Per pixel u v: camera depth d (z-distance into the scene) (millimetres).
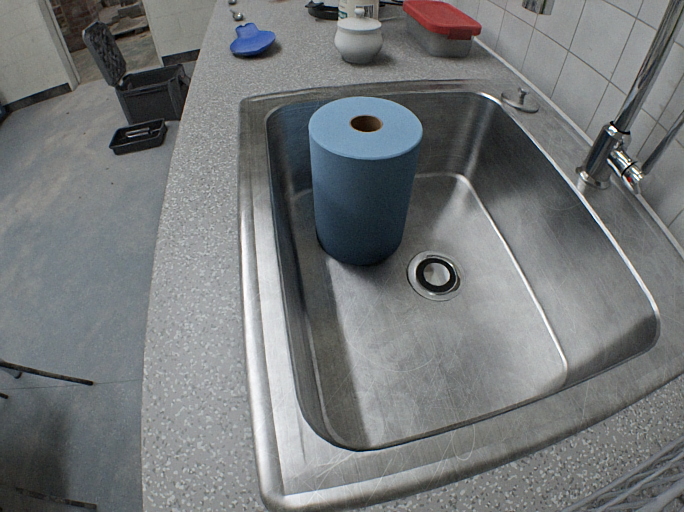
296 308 394
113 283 1372
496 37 631
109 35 1777
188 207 375
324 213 479
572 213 406
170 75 2106
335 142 393
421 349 453
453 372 433
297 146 562
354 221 459
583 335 401
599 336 373
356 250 506
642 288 308
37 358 1140
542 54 519
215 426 239
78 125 2201
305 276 523
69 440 964
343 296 503
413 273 525
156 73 2067
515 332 464
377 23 552
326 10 751
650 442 214
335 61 601
